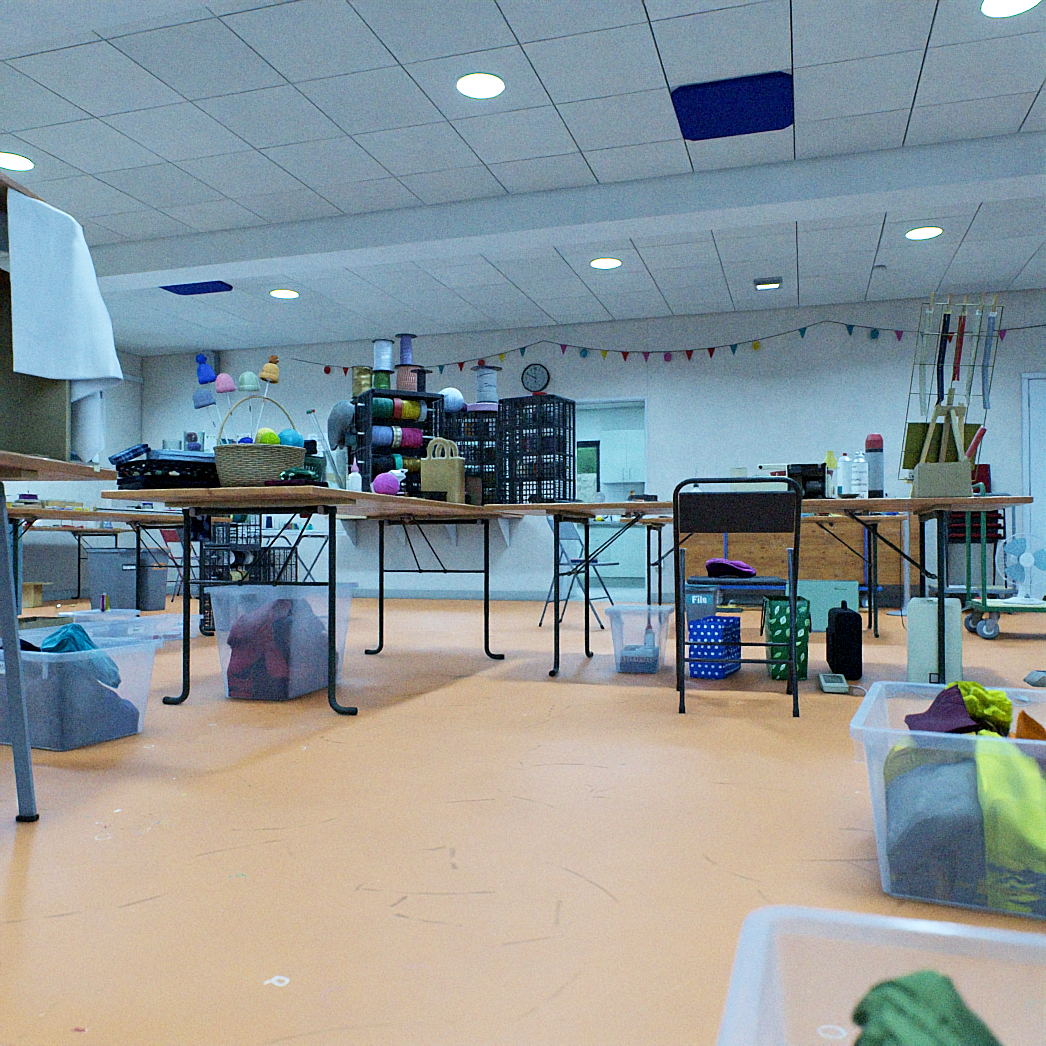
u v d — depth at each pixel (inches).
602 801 79.99
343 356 402.29
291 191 232.93
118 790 83.76
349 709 120.83
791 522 124.61
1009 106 188.25
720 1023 42.77
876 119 193.93
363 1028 42.36
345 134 200.73
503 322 369.50
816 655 186.46
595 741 104.57
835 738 106.06
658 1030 42.16
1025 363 321.87
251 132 199.72
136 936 52.39
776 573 335.03
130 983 46.75
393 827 72.65
